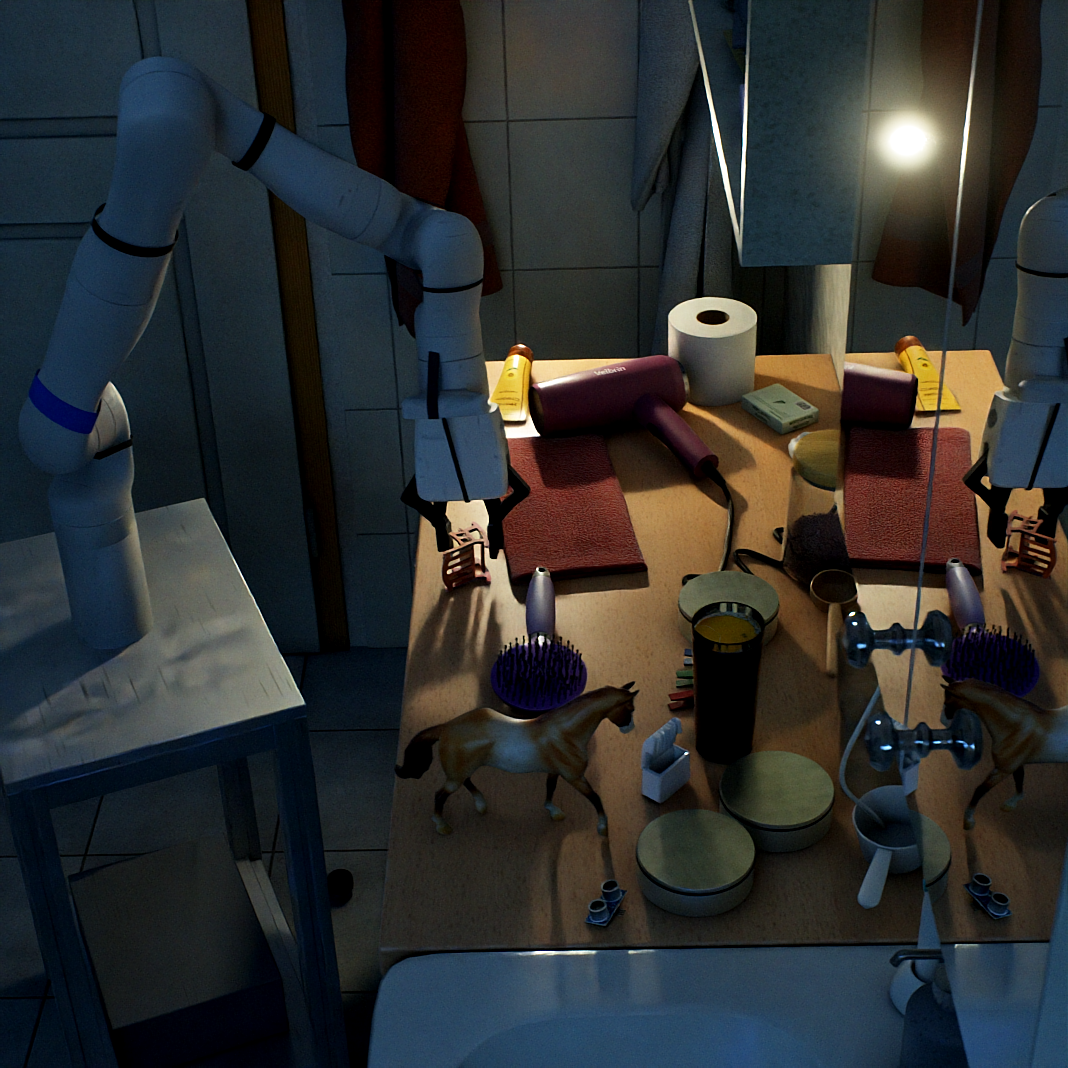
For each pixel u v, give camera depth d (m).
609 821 1.781
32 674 2.204
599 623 2.040
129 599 2.217
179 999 2.447
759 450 2.323
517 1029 1.585
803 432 2.304
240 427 3.185
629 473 2.289
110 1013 2.431
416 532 2.350
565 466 2.289
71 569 2.186
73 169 2.929
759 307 3.078
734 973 1.619
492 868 1.734
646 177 2.814
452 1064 1.549
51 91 2.862
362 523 3.318
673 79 2.697
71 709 2.148
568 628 2.034
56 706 2.153
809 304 2.741
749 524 2.189
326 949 2.355
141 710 2.143
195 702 2.152
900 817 1.747
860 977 1.611
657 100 2.737
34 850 2.107
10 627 2.282
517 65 2.854
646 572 2.116
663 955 1.639
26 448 2.091
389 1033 1.576
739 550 2.132
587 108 2.891
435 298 1.972
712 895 1.662
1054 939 0.777
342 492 3.291
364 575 3.380
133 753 2.089
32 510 3.285
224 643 2.242
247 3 2.798
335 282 3.058
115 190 1.835
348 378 3.156
